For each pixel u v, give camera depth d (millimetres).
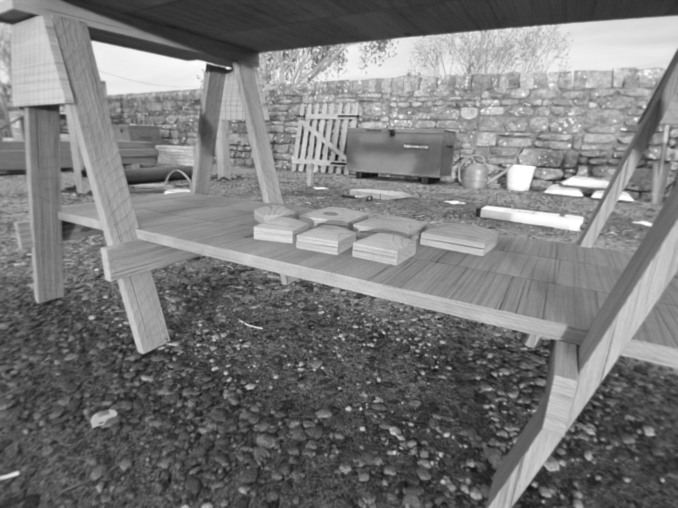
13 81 804
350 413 667
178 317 990
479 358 849
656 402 711
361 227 807
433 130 4212
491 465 563
